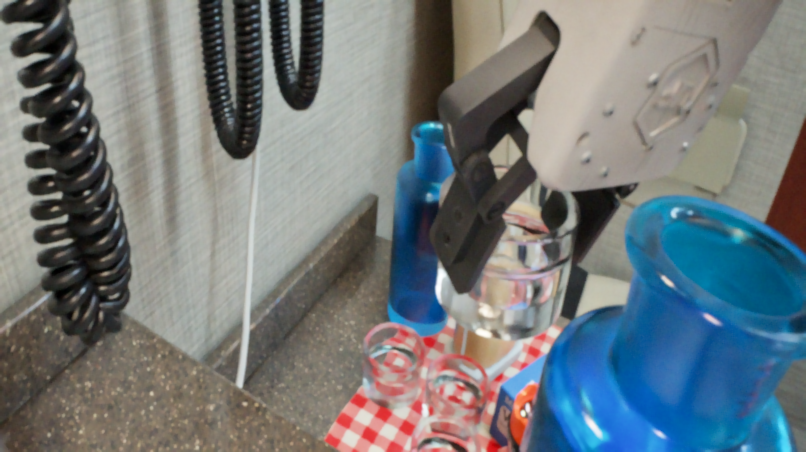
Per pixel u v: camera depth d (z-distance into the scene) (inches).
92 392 16.52
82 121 9.47
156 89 18.11
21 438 15.31
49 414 15.93
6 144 14.19
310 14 16.08
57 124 9.42
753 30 7.03
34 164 10.09
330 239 30.62
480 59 29.36
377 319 29.70
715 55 7.09
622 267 49.61
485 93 7.36
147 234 19.75
